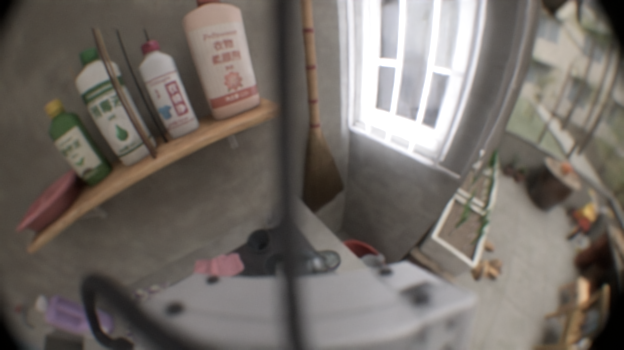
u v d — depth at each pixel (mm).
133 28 189
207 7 194
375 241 1048
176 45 266
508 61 195
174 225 469
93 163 189
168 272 481
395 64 427
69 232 221
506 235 970
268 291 54
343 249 529
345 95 666
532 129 2404
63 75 125
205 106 380
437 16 257
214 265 488
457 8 391
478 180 1003
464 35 278
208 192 503
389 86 2136
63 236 206
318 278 64
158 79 217
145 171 226
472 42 228
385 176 737
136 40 206
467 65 266
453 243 715
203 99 369
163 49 254
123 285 397
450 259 676
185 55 290
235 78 295
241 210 628
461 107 387
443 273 718
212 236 596
